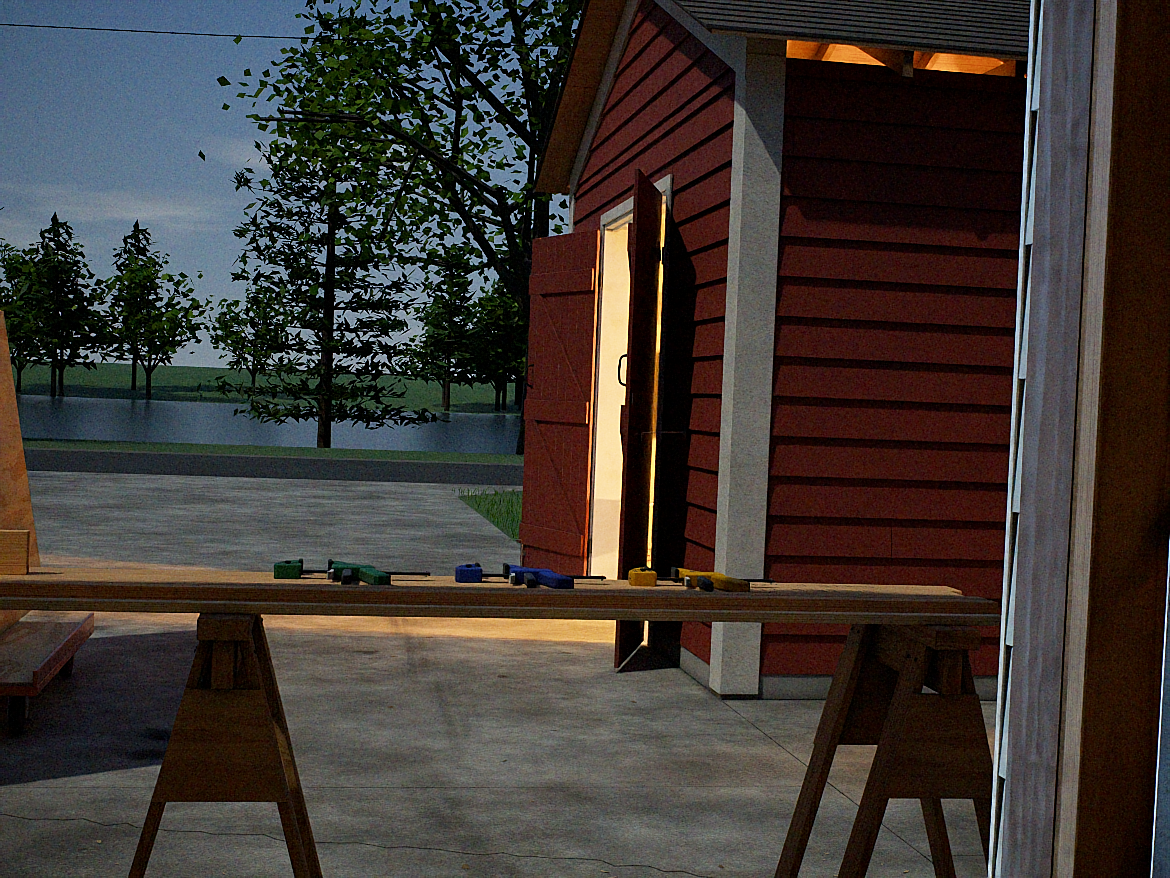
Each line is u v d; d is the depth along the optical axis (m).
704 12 5.788
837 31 5.729
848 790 4.529
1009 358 6.005
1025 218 1.742
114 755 4.583
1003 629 1.760
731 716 5.543
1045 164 1.696
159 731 4.921
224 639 2.636
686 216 6.672
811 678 5.918
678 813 4.201
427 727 5.155
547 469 8.976
